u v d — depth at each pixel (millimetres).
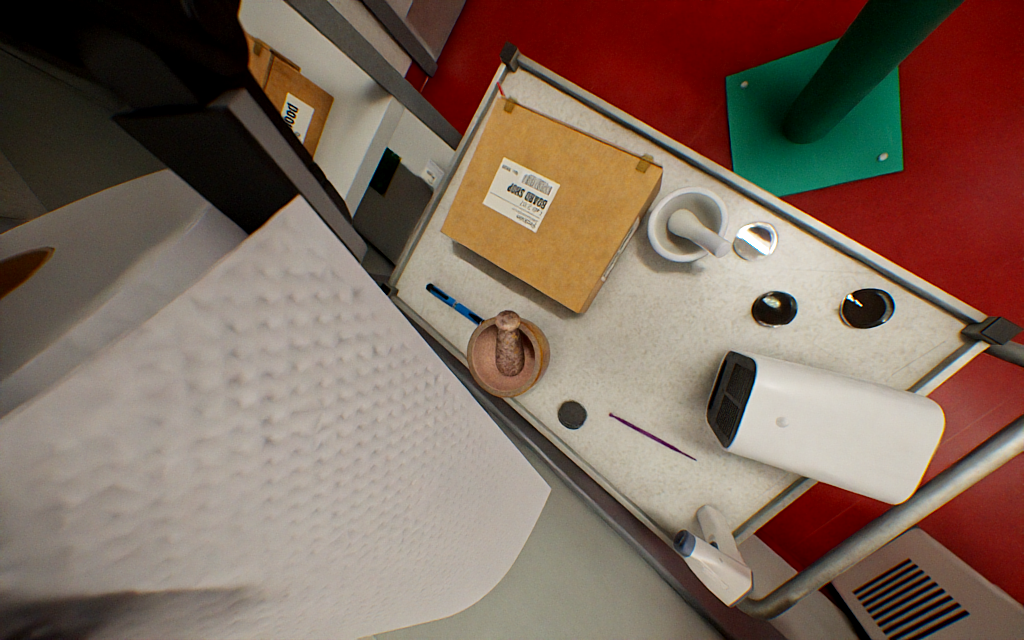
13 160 436
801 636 731
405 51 1327
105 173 529
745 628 588
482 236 506
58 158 491
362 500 79
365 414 73
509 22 1314
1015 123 870
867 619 925
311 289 58
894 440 291
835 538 1104
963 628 764
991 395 938
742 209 442
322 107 537
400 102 520
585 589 455
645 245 489
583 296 461
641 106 1178
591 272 454
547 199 465
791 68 1011
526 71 525
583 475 667
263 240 51
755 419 328
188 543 52
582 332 536
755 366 338
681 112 1136
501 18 1323
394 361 79
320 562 76
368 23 1173
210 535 54
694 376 484
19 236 91
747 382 347
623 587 505
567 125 445
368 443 76
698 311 473
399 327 79
